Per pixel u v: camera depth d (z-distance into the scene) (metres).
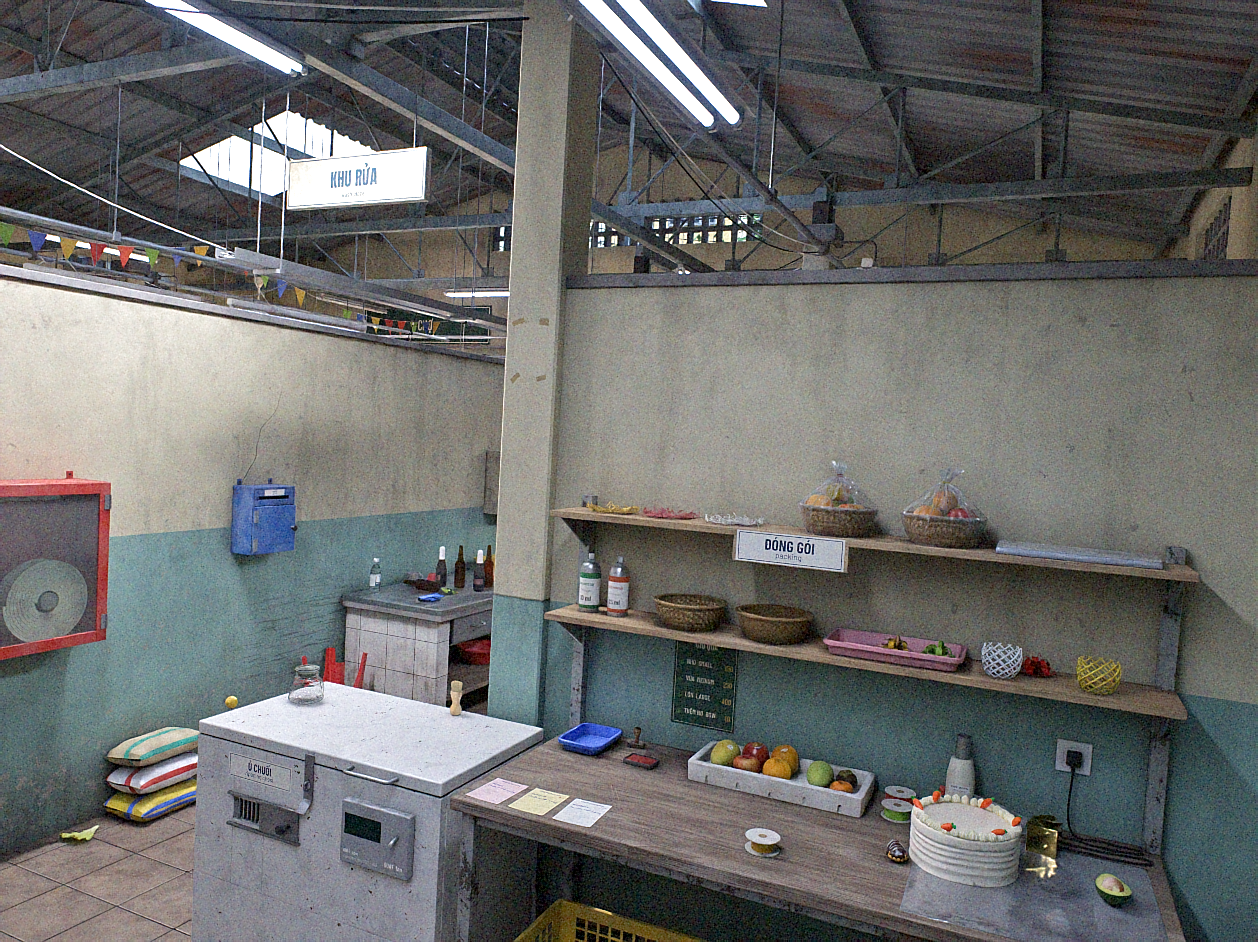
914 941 1.916
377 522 5.539
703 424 2.809
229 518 4.522
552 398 2.980
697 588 2.827
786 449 2.700
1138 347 2.309
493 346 12.832
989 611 2.469
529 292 3.008
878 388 2.584
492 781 2.499
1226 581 2.237
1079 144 7.190
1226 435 2.232
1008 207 9.590
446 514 6.181
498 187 12.430
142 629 4.122
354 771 2.586
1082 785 2.380
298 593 4.984
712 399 2.795
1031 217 9.764
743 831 2.272
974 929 1.865
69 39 7.964
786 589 2.707
